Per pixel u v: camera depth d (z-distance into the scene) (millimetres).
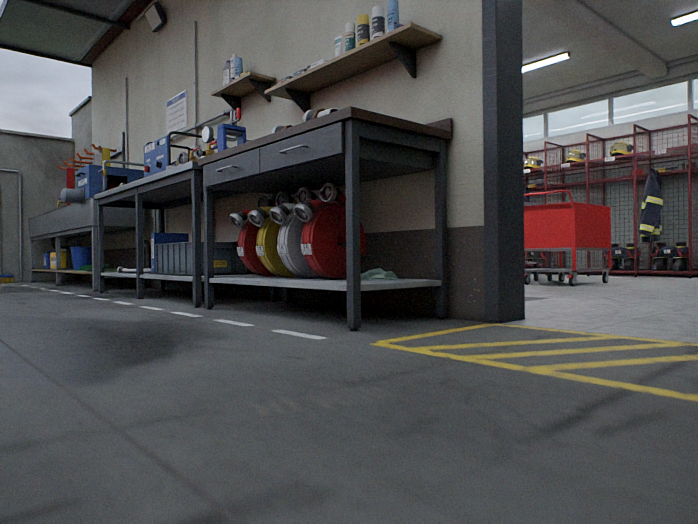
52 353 1586
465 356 1464
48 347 1697
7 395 1094
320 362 1405
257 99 3640
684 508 576
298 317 2486
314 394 1075
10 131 6876
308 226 2424
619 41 5735
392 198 2657
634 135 6540
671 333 1856
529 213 5061
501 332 1924
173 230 4777
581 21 5175
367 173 2447
